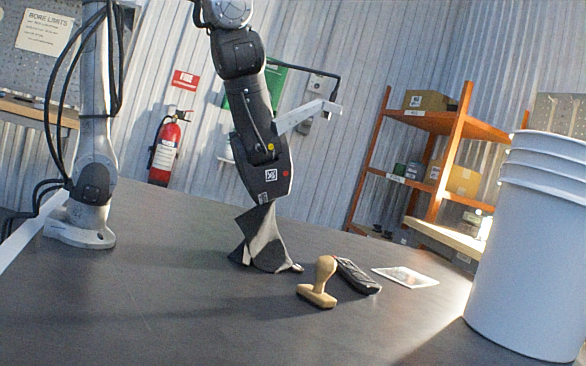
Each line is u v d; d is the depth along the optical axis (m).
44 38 2.309
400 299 0.832
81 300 0.442
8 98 1.901
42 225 0.626
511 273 0.697
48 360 0.314
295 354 0.484
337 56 2.858
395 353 0.561
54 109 2.049
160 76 2.592
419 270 1.163
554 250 0.646
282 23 2.721
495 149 2.393
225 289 0.624
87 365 0.332
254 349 0.468
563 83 1.969
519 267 0.686
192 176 2.739
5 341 0.310
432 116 2.270
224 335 0.480
